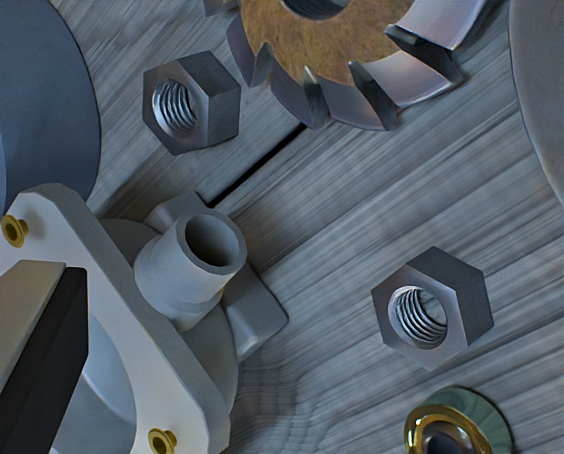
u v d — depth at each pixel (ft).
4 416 0.231
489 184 0.939
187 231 1.047
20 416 0.235
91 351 1.264
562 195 0.746
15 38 1.192
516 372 0.990
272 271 1.162
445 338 0.964
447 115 0.944
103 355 1.250
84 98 1.245
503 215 0.941
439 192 0.978
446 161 0.961
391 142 0.995
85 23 1.228
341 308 1.111
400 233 1.025
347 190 1.051
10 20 1.202
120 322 1.035
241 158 1.134
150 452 1.077
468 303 0.954
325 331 1.139
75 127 1.240
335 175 1.054
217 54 1.105
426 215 0.997
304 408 1.203
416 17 0.864
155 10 1.144
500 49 0.888
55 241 1.061
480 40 0.897
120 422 1.257
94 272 1.035
